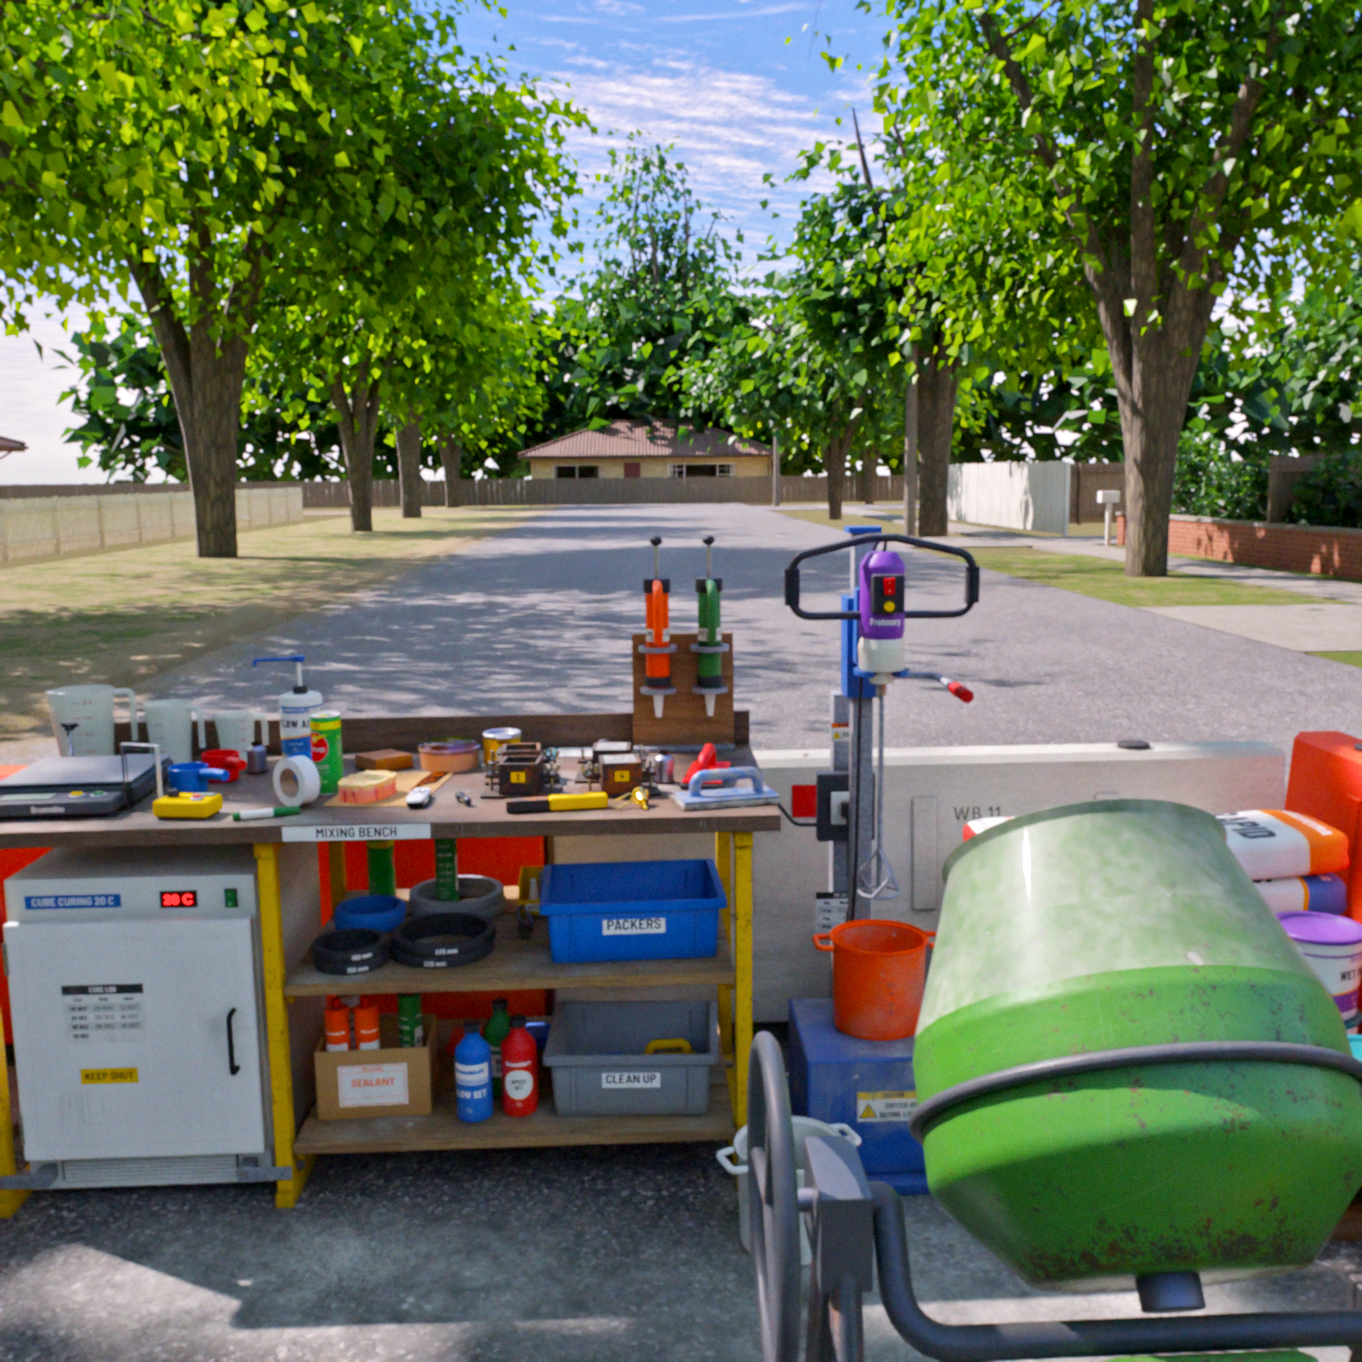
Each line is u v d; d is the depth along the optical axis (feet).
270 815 9.062
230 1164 9.503
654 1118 9.673
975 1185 4.049
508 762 9.764
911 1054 9.488
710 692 10.781
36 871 9.327
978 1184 4.035
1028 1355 3.995
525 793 9.527
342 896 11.181
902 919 12.099
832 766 11.246
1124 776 12.103
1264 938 4.141
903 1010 9.705
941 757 12.056
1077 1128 3.798
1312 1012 4.007
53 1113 9.275
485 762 10.521
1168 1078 3.777
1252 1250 3.794
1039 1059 3.943
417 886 10.828
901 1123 9.502
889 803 12.017
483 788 9.854
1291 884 10.665
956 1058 4.184
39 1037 9.188
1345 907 10.754
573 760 10.788
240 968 9.189
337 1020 9.710
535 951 9.781
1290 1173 3.767
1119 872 4.240
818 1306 4.558
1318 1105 3.812
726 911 11.364
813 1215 4.193
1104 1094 3.805
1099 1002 3.929
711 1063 9.582
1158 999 3.893
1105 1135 3.758
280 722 10.783
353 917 10.116
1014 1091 3.960
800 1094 9.823
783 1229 3.719
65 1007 9.164
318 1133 9.505
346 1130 9.544
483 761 10.787
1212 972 3.945
